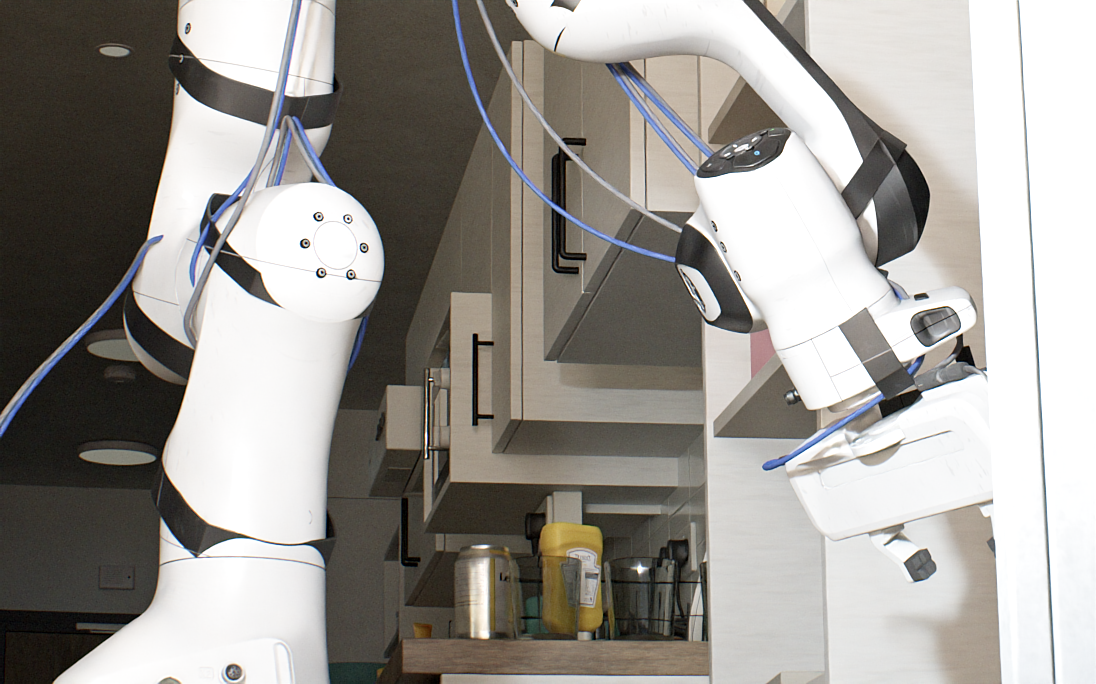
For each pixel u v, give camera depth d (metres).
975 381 1.767
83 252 7.843
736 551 2.899
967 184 2.529
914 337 1.800
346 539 9.736
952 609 2.393
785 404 2.791
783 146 1.801
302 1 1.861
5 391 9.509
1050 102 1.171
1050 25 1.183
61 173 7.122
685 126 2.028
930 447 1.799
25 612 10.969
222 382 1.744
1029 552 1.103
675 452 4.683
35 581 11.031
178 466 1.750
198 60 1.831
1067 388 1.130
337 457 9.826
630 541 5.178
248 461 1.739
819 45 2.538
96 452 10.311
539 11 1.910
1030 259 1.146
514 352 4.434
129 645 1.678
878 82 2.541
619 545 5.303
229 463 1.737
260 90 1.821
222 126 1.827
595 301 3.704
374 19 6.131
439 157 7.103
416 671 2.823
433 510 4.904
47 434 10.205
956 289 1.839
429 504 5.093
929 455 1.803
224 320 1.744
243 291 1.735
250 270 1.728
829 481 1.873
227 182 1.853
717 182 1.794
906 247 1.920
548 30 1.916
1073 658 1.092
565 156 3.683
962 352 1.870
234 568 1.716
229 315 1.742
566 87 3.915
